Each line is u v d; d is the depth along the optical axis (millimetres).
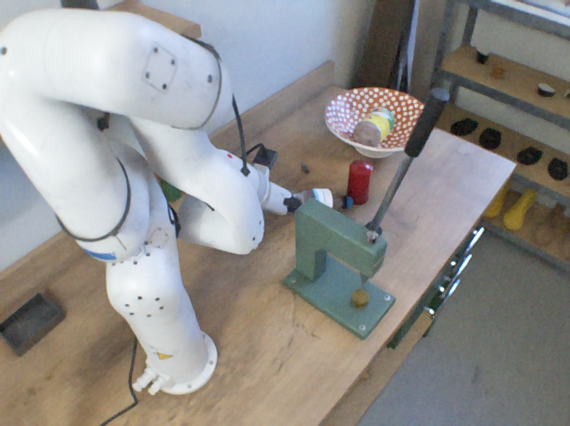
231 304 869
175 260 591
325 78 1369
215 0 931
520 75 1744
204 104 442
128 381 722
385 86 1475
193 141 543
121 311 564
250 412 725
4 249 819
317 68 1333
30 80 382
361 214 1029
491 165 1144
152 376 732
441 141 1213
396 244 967
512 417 1553
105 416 718
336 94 1379
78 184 416
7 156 740
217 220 657
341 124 1174
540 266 2021
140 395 744
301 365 782
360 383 1484
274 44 1149
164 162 546
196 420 716
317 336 820
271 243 973
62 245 897
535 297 1906
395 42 1369
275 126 1266
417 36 1795
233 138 1167
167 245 590
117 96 351
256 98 1200
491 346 1754
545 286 1944
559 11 1427
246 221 625
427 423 1554
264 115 1222
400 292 883
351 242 718
